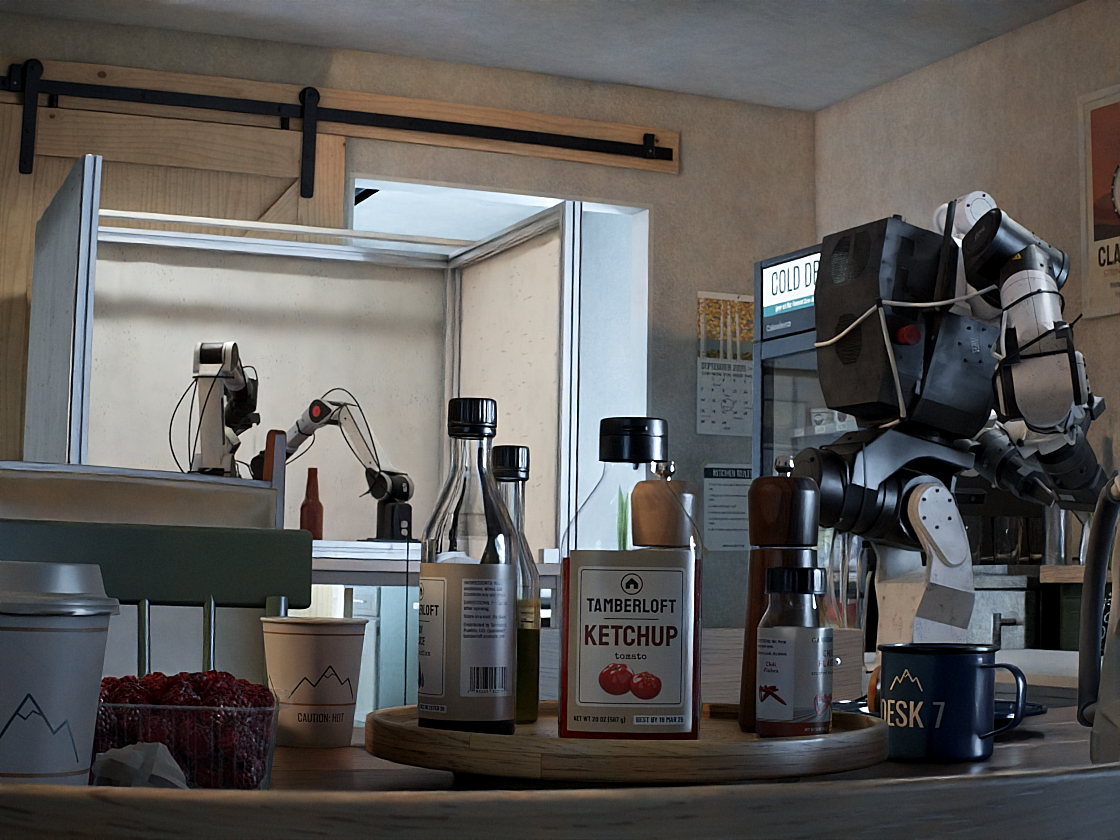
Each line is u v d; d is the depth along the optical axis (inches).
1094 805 18.52
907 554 117.82
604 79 226.59
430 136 217.10
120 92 201.45
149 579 64.96
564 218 174.79
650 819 16.68
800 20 199.91
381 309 203.81
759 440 199.29
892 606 114.59
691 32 205.75
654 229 229.16
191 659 91.74
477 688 42.32
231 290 197.11
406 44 212.31
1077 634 150.65
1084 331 186.71
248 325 197.71
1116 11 183.16
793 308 194.33
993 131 203.12
